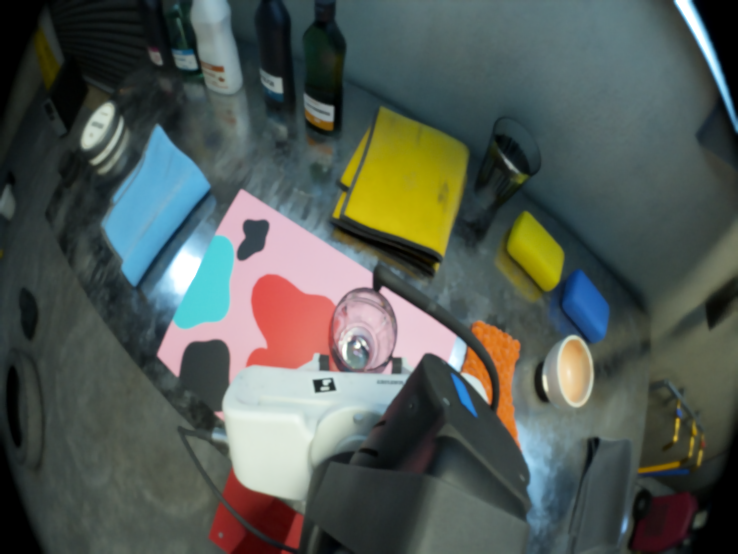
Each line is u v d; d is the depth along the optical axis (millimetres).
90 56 1281
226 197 452
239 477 176
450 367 123
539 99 391
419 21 405
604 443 372
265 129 501
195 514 983
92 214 409
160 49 480
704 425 537
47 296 1081
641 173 339
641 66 234
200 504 1002
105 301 371
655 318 501
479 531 57
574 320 454
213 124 494
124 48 1085
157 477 993
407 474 69
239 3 502
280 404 196
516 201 525
